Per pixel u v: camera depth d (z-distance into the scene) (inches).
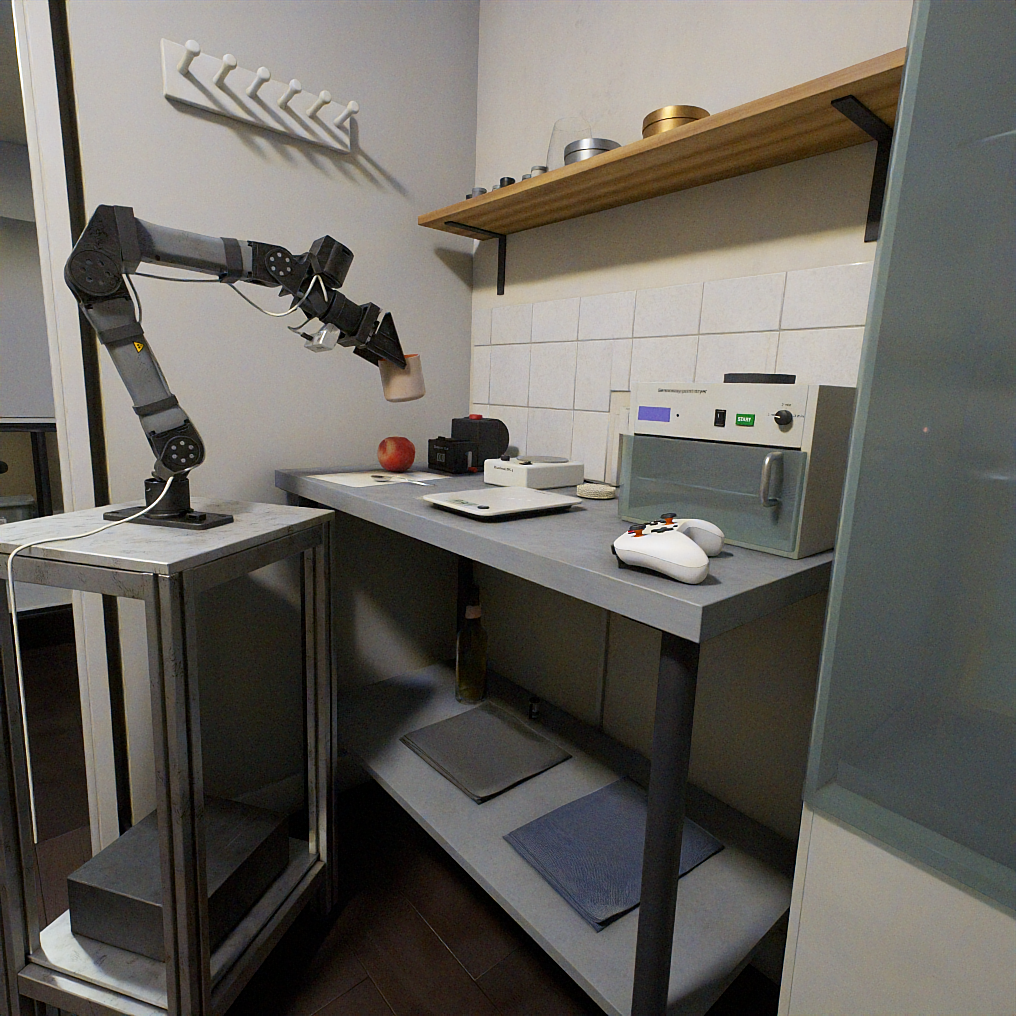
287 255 38.89
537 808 44.32
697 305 45.03
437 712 56.84
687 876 38.68
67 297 42.85
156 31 43.88
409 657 66.92
